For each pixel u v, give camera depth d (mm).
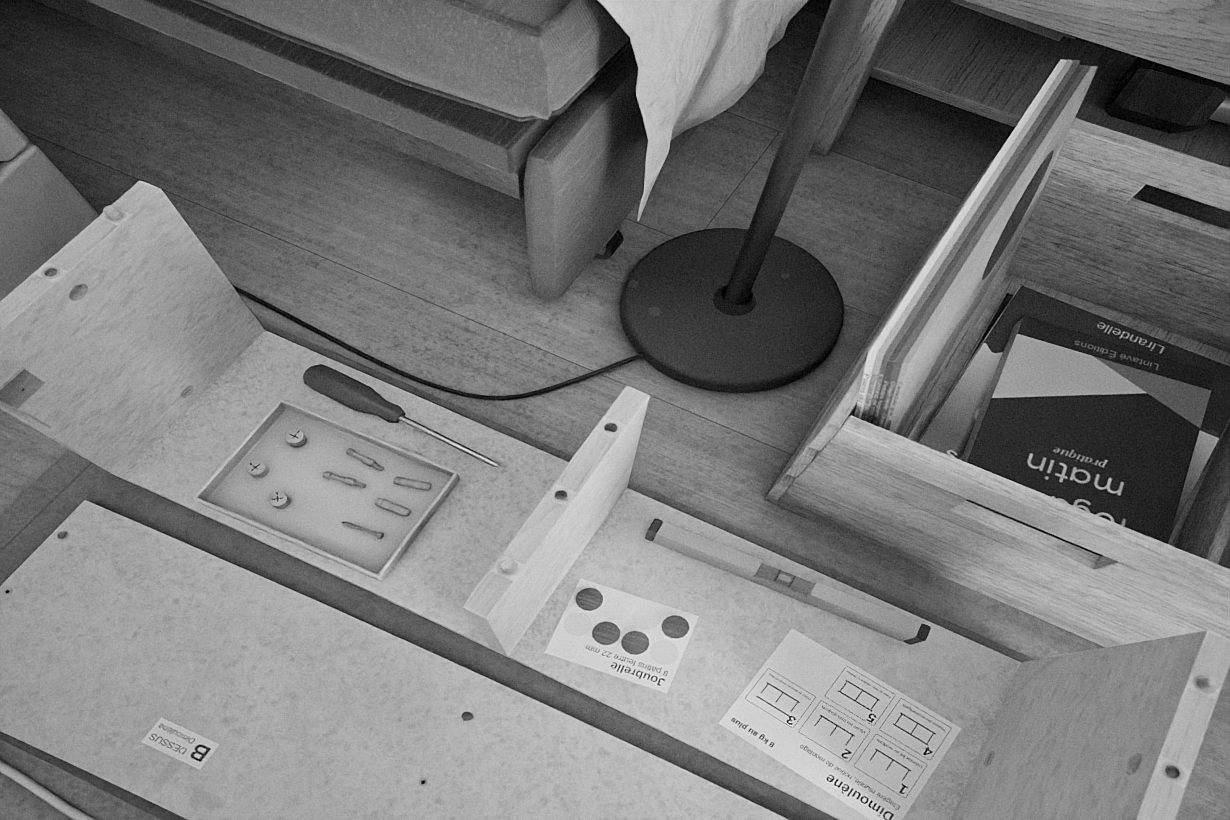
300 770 796
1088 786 636
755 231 839
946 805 806
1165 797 575
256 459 901
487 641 784
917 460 699
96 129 1075
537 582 720
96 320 742
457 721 815
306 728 809
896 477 742
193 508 882
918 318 655
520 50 638
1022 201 773
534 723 817
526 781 799
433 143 767
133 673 822
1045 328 961
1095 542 694
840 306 992
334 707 816
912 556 889
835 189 1084
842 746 819
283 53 751
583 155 773
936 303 660
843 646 854
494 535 882
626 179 915
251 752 800
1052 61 1021
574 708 838
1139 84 938
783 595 870
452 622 849
